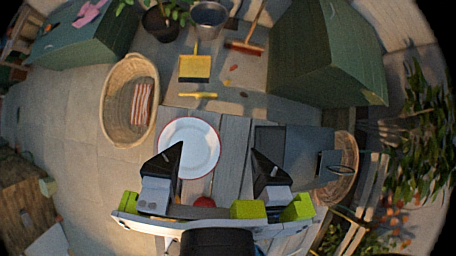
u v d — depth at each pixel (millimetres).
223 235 76
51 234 743
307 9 519
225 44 1026
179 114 387
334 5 392
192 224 84
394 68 566
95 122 1008
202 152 400
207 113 396
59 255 714
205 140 398
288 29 759
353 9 411
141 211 90
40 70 764
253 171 149
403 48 355
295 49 703
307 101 1099
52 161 944
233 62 1108
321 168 197
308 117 1242
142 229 94
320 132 242
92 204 1061
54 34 386
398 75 538
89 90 966
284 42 828
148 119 1043
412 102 367
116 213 83
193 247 73
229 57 1100
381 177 472
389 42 460
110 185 1077
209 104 1120
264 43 1121
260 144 414
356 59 430
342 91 659
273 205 111
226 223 82
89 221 1067
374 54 453
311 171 219
